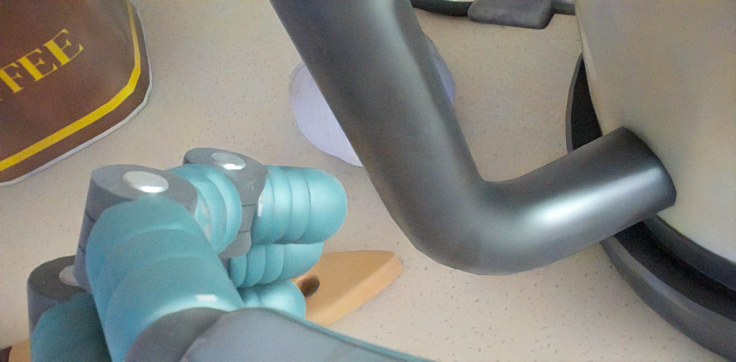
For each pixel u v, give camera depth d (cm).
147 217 11.7
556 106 35.0
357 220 35.6
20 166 44.5
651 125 23.6
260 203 14.6
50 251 41.5
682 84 21.5
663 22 20.6
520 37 37.7
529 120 35.1
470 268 23.3
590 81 26.9
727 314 25.5
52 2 40.0
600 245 30.9
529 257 23.6
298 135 39.5
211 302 10.1
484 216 22.4
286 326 9.2
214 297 10.1
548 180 24.2
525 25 32.4
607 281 30.0
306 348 8.9
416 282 32.9
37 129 43.4
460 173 21.2
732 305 26.0
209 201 13.5
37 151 44.2
